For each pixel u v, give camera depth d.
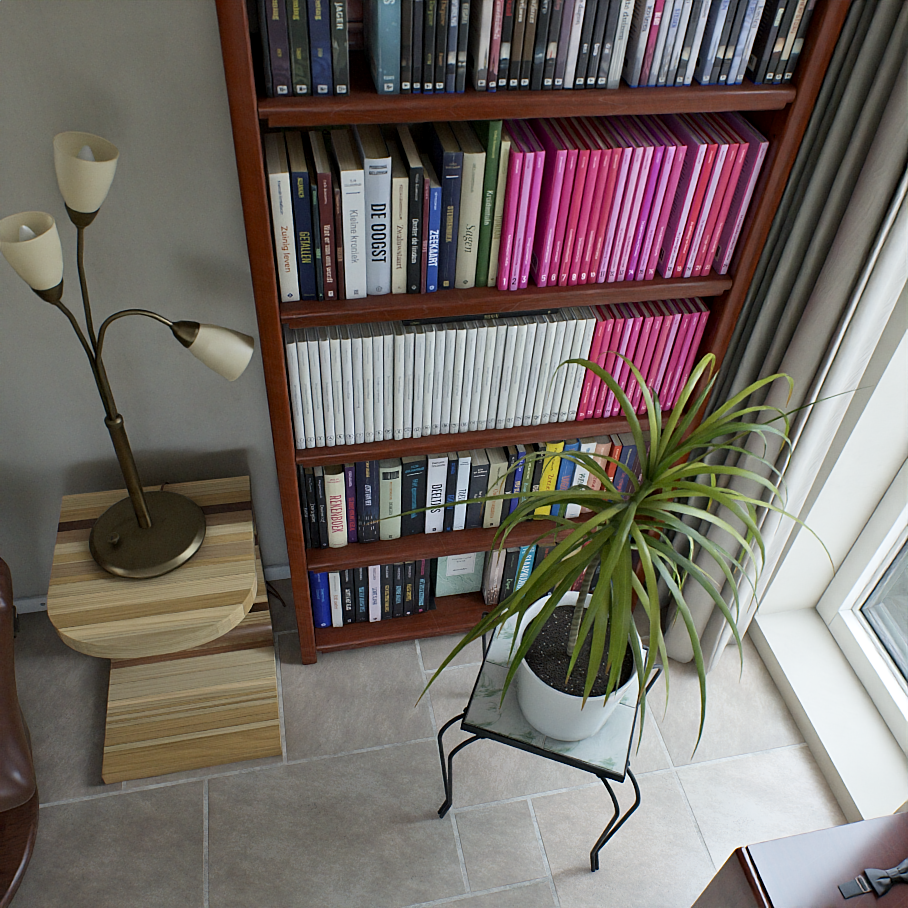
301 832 1.708
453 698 1.939
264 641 1.969
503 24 1.078
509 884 1.661
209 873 1.644
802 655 2.004
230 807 1.736
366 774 1.801
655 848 1.725
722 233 1.411
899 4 1.175
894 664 1.902
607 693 1.242
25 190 1.343
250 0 1.220
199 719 1.823
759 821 1.777
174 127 1.322
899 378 1.554
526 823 1.747
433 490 1.712
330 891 1.633
